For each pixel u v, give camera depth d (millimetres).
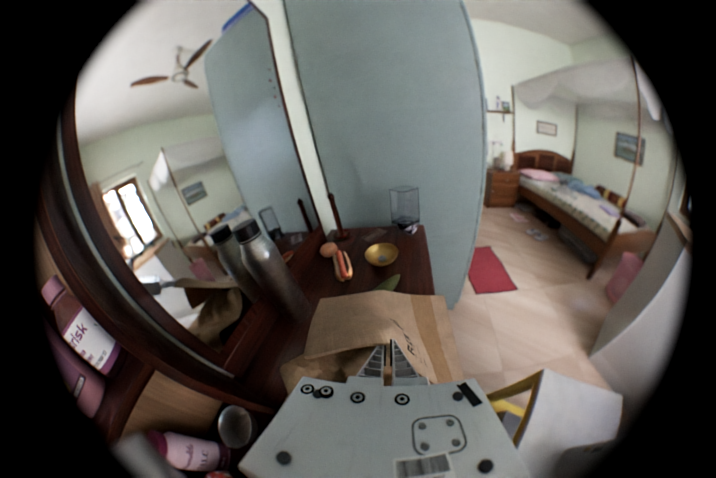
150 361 52
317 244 581
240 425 144
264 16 170
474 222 642
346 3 227
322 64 405
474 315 924
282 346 299
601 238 552
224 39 124
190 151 165
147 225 114
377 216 744
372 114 501
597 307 472
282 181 402
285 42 332
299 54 381
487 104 1477
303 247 499
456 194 598
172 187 147
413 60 351
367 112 500
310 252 537
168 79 78
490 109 1587
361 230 679
